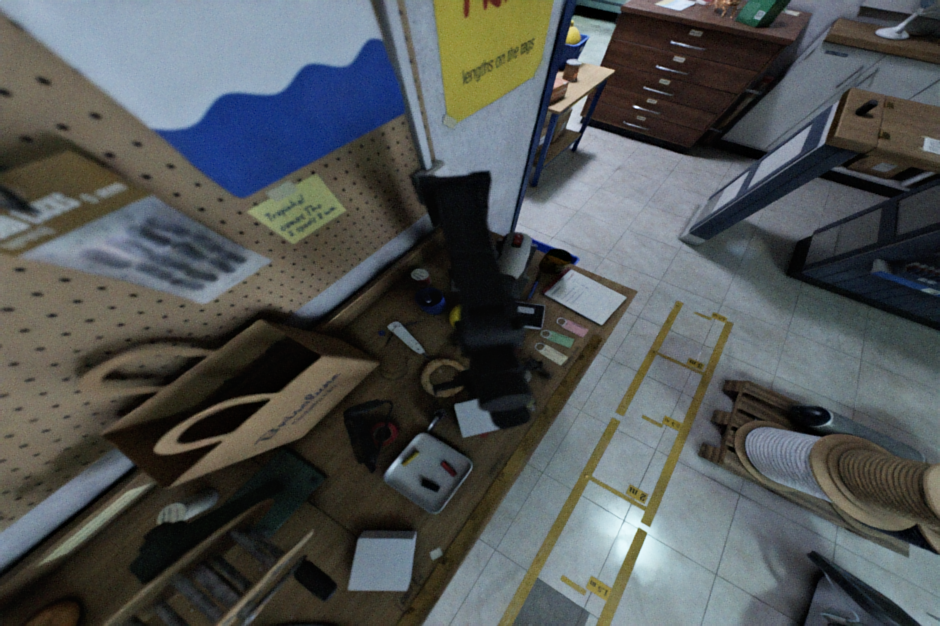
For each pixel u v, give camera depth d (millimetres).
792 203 2156
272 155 258
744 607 1041
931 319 1564
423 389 594
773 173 1326
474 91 504
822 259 1641
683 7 1764
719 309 1672
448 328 665
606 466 1253
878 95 1227
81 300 254
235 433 342
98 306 267
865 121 1116
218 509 392
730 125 2457
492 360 268
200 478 506
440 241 764
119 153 214
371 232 518
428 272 742
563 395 594
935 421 1389
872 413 1399
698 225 1769
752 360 1519
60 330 257
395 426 543
